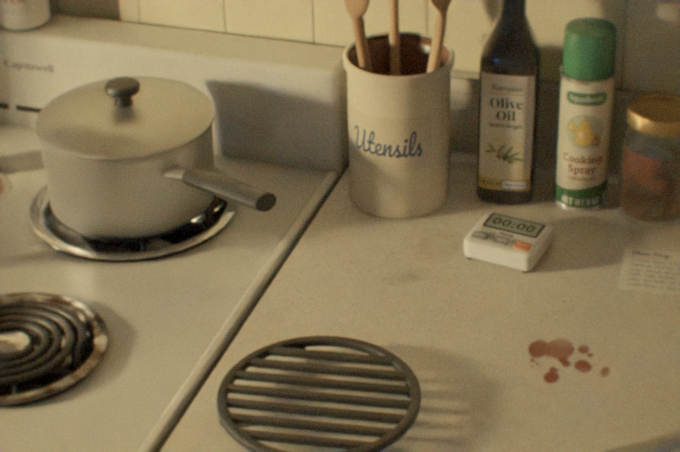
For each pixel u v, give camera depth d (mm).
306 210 1684
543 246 1590
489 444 1346
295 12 1771
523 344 1471
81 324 1492
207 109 1646
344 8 1748
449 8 1708
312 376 1435
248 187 1475
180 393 1412
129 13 1841
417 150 1630
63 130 1604
